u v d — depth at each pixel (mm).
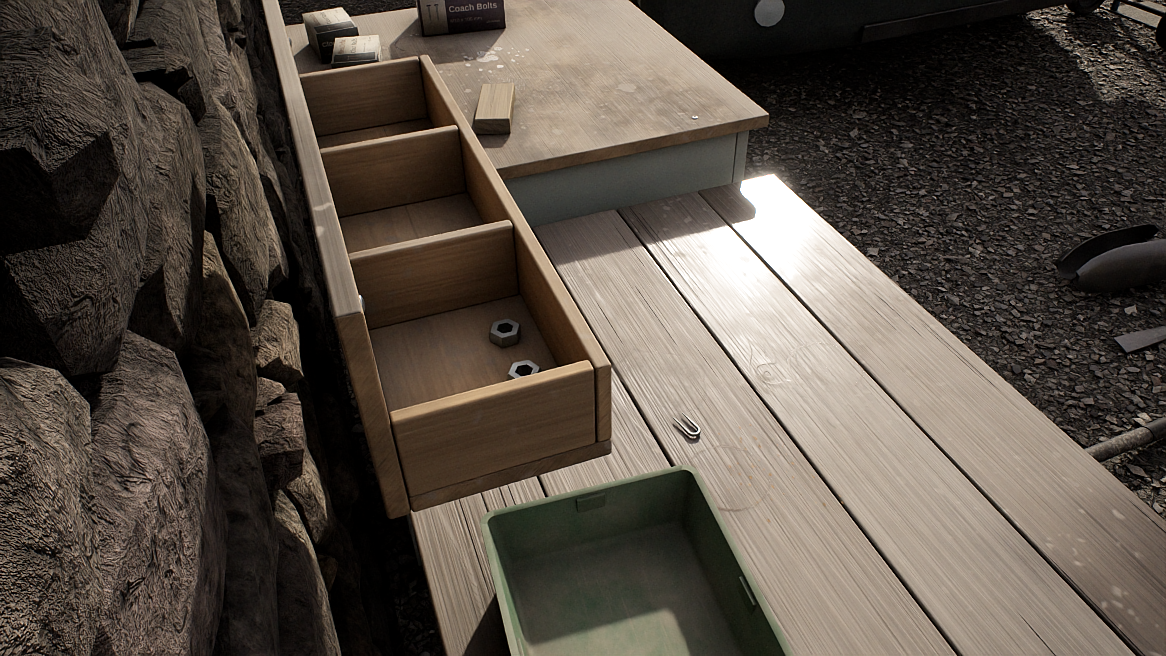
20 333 270
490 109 1098
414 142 600
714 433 782
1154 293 2138
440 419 389
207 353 549
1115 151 2694
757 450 765
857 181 2587
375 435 381
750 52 2559
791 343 877
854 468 746
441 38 1352
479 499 730
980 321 2072
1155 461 1723
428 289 511
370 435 380
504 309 528
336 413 1325
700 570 667
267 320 789
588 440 434
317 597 595
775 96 3088
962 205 2483
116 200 330
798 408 804
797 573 666
